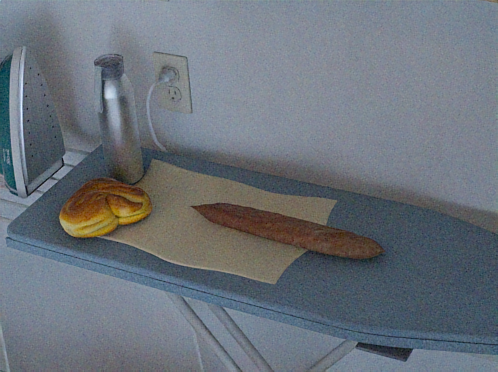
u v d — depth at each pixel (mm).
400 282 1715
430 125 1848
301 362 2267
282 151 2017
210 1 1923
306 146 1987
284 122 1982
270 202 1921
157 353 2458
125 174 1980
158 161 2056
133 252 1822
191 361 2420
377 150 1922
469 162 1849
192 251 1814
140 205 1875
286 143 2004
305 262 1773
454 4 1717
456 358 2075
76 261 1846
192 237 1847
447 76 1787
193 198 1945
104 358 2554
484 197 1870
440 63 1781
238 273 1758
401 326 1628
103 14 2045
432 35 1762
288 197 1930
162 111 2098
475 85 1772
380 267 1750
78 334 2553
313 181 2019
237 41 1940
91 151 2236
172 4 1963
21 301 2589
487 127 1800
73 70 2149
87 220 1839
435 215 1859
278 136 2004
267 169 2054
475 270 1728
